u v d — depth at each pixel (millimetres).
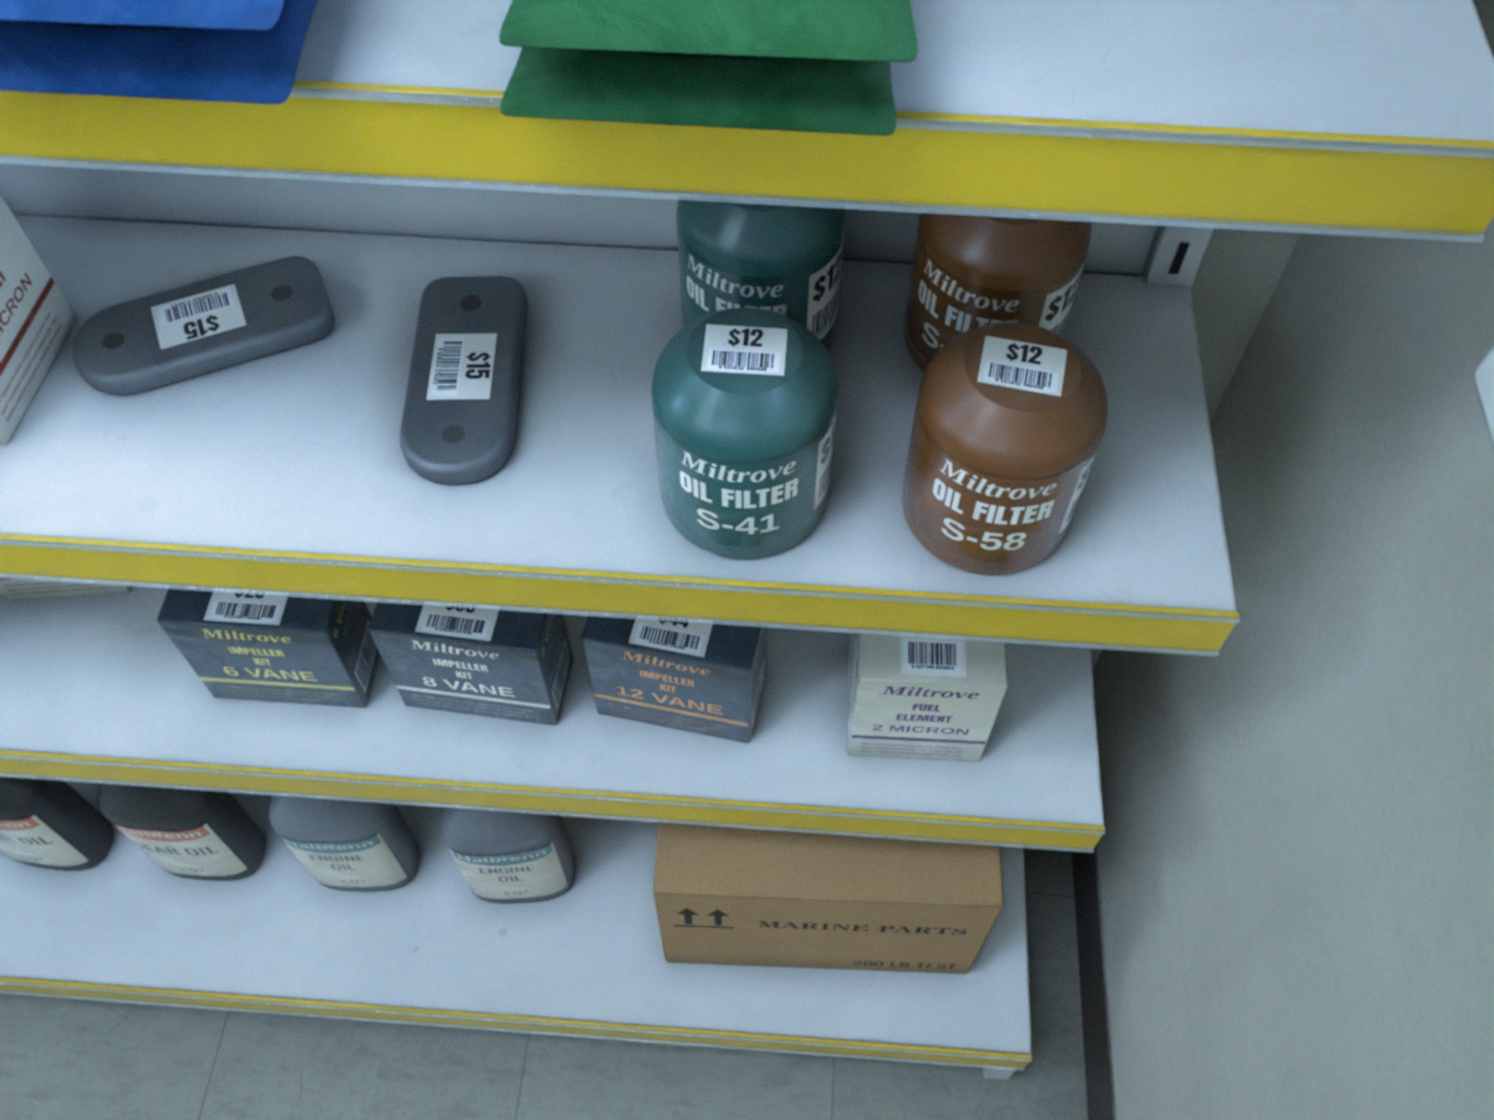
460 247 851
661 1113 1285
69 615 1061
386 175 484
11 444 764
